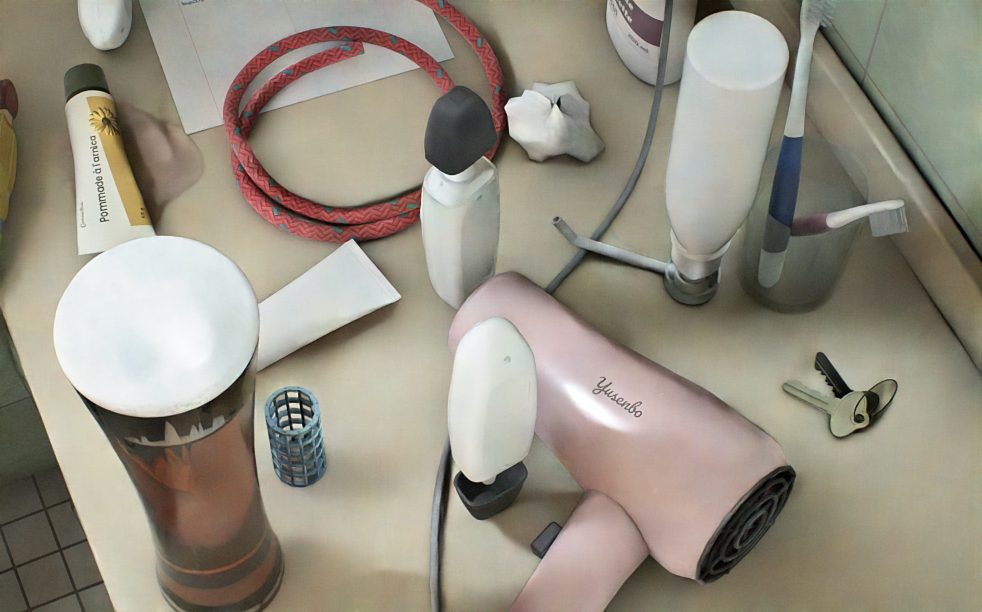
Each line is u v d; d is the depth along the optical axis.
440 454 0.984
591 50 1.130
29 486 1.893
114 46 1.104
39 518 1.874
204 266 0.747
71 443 0.983
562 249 1.053
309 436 0.934
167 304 0.734
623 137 1.095
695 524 0.885
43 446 1.863
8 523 1.870
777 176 0.990
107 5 1.097
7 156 1.059
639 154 1.089
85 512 0.962
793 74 1.103
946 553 0.957
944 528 0.965
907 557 0.956
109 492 0.968
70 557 1.852
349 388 1.004
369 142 1.090
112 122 1.064
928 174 1.023
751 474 0.888
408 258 1.048
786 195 0.993
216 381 0.720
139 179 1.074
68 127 1.069
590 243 1.044
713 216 0.943
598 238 1.053
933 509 0.971
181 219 1.060
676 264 1.012
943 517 0.968
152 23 1.135
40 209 1.062
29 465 1.881
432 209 0.941
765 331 1.027
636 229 1.061
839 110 1.063
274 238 1.054
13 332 1.019
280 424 0.962
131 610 0.934
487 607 0.939
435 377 1.008
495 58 1.115
